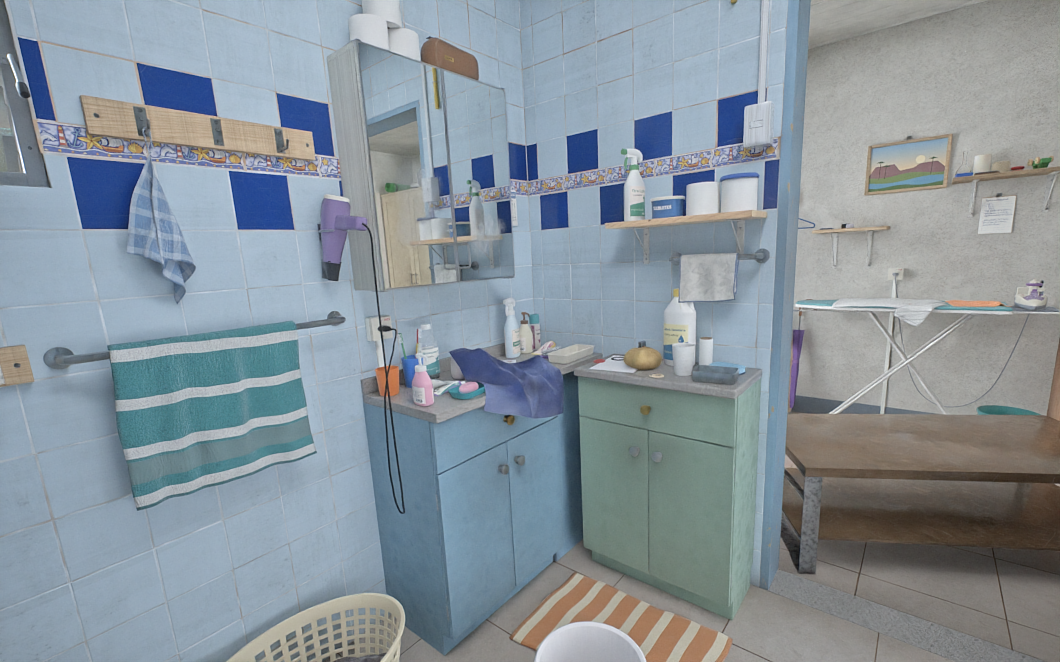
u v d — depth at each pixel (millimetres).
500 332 2061
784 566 1881
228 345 1175
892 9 2654
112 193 1051
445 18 1698
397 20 1417
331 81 1391
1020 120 2583
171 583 1199
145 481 1060
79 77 995
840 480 2197
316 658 1425
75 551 1054
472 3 1787
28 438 983
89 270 1033
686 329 1665
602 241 1930
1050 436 1896
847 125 3061
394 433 1393
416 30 1610
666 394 1564
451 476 1419
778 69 1441
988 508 1916
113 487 1095
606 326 1990
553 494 1842
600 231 1928
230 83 1206
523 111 2054
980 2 2598
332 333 1472
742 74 1505
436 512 1414
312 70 1359
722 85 1547
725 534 1521
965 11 2640
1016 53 2548
